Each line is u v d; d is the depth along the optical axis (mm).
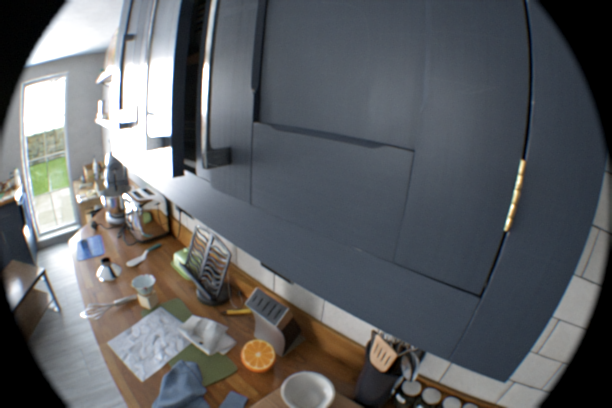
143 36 537
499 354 178
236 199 379
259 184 319
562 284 134
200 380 652
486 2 127
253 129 304
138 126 621
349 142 238
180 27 334
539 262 150
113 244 1255
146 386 583
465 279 196
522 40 121
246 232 380
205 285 1032
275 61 274
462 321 203
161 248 1296
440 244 206
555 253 139
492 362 183
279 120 290
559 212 133
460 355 207
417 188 209
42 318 1453
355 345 732
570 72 101
